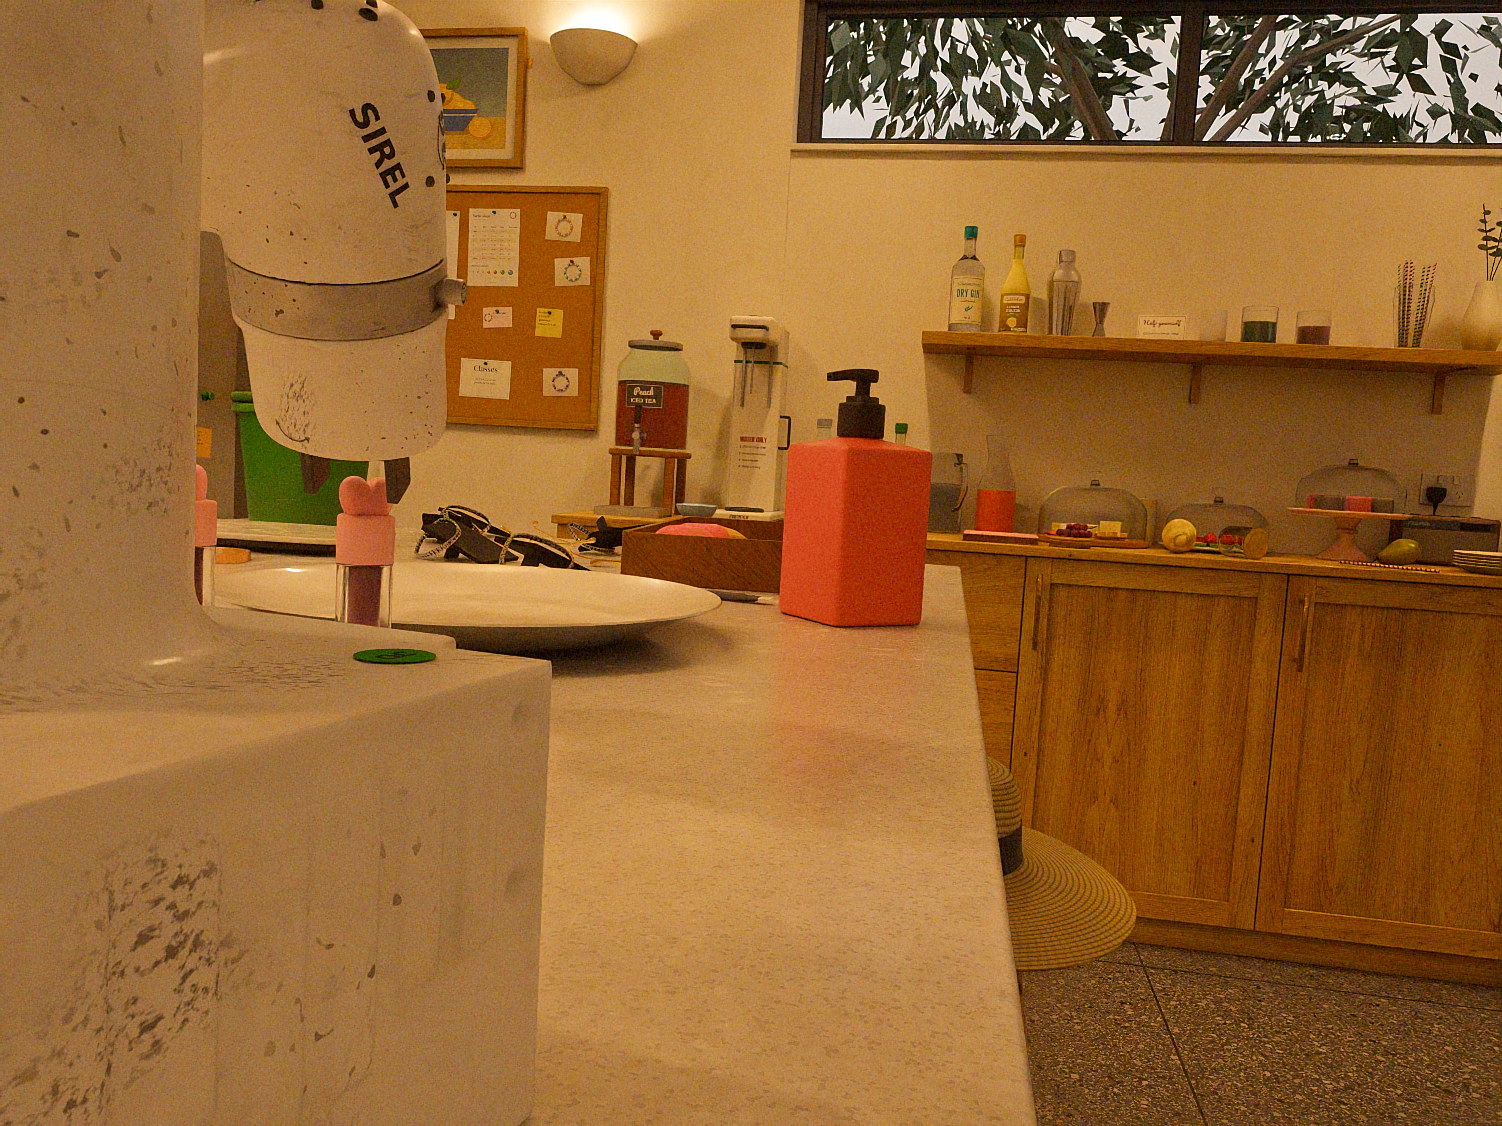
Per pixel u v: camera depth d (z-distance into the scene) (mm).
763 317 2755
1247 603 2442
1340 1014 2257
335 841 133
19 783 102
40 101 132
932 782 402
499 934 170
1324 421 2799
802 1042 214
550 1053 205
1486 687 2369
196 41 159
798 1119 188
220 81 351
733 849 320
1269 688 2438
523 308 3128
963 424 2954
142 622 151
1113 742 2512
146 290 149
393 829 144
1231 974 2417
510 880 176
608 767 397
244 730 125
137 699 136
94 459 142
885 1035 218
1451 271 2725
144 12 145
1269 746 2447
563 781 377
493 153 3115
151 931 109
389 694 147
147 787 108
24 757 110
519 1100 180
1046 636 2514
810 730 471
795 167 2983
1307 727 2438
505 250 3125
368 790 137
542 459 3164
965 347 2770
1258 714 2446
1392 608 2391
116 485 146
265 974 123
